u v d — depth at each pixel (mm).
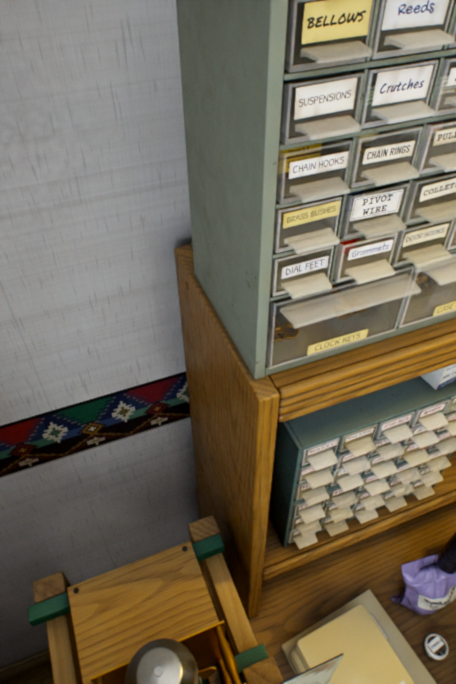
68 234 626
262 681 651
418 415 715
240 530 748
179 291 698
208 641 592
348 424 652
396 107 384
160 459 1017
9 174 555
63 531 1059
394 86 342
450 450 814
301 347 513
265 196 361
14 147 539
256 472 570
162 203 646
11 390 757
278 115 324
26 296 662
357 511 858
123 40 511
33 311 681
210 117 417
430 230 445
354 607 849
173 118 580
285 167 382
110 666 669
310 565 984
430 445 785
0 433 807
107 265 676
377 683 773
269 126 327
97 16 489
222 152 412
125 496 1058
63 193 591
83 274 672
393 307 521
